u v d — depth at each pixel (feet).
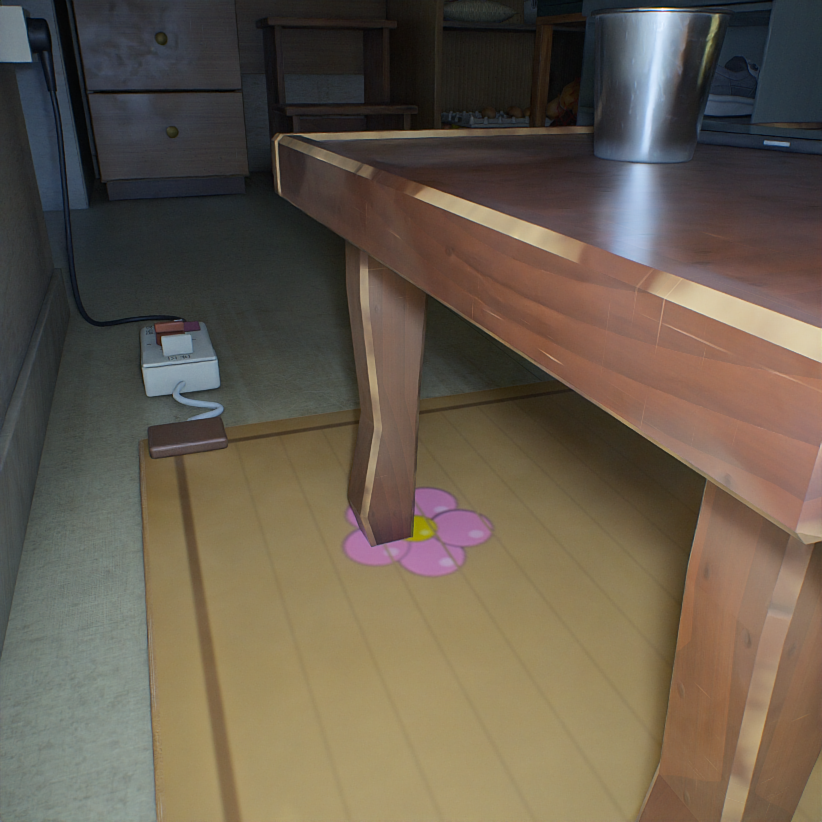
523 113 7.733
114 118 5.857
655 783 0.841
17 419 1.934
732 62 4.933
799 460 0.423
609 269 0.562
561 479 2.063
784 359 0.421
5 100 2.657
